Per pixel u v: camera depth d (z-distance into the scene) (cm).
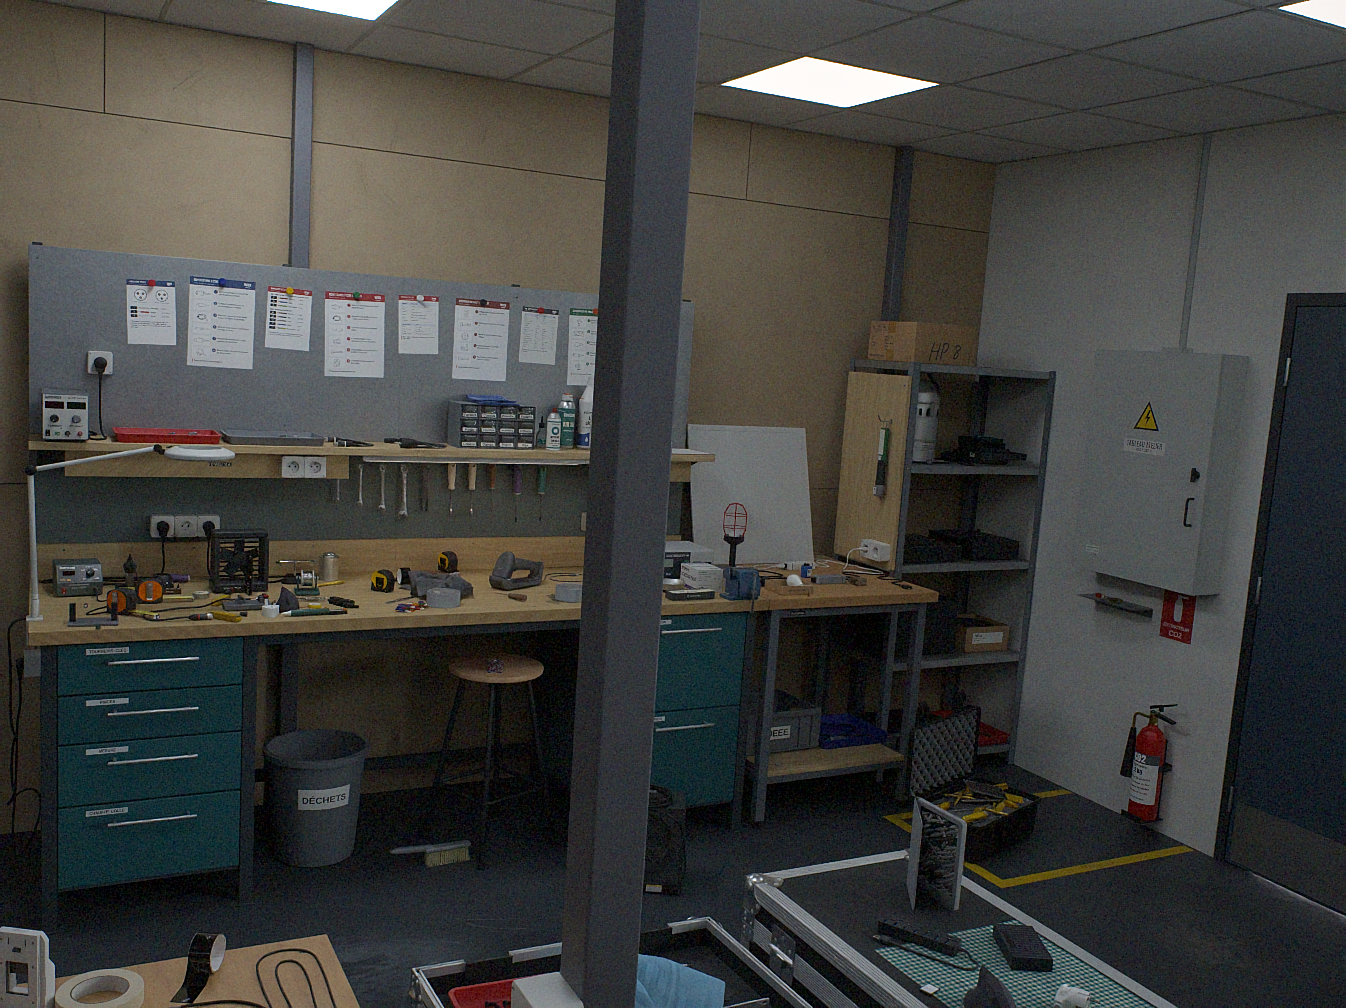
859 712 568.6
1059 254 531.1
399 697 469.9
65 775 344.9
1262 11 309.4
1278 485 438.1
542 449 455.5
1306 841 428.7
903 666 517.3
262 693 445.4
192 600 382.5
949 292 564.1
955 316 567.8
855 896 233.1
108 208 398.9
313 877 395.5
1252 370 446.9
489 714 412.7
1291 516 433.6
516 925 372.3
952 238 560.3
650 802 393.3
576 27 370.9
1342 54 345.0
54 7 383.6
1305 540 428.8
